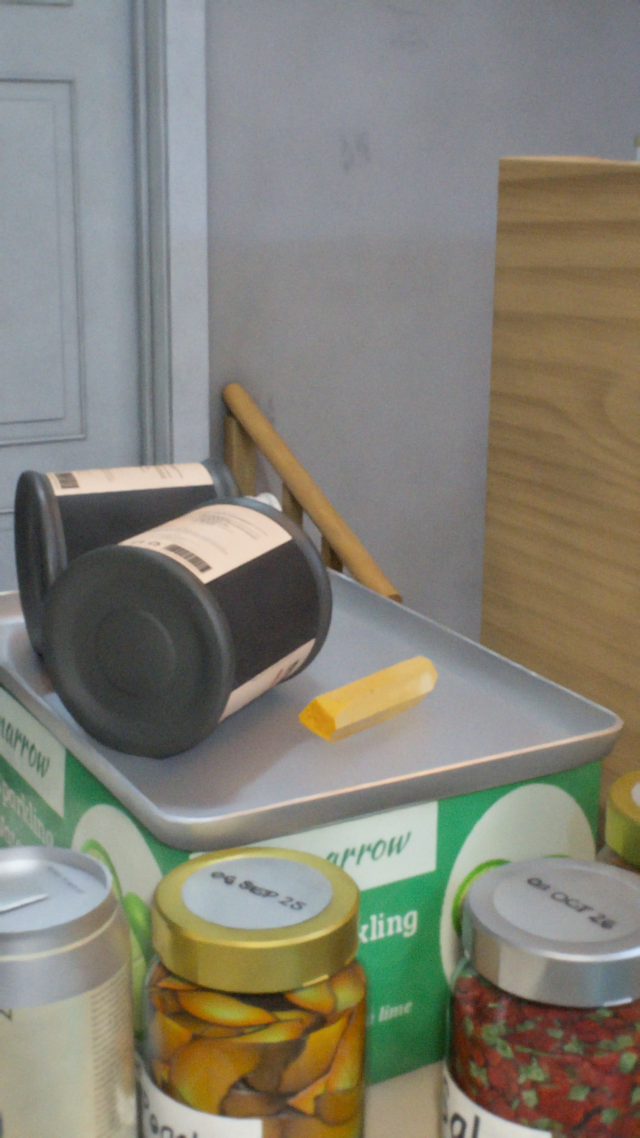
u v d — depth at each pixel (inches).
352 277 110.68
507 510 39.63
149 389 108.07
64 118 102.02
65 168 102.86
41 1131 18.12
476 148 112.83
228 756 25.30
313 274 109.18
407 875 24.50
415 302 113.61
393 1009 25.03
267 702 27.65
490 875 21.31
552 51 113.81
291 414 111.09
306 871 21.37
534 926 19.97
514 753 24.19
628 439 35.01
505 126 113.51
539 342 37.55
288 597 26.09
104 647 25.14
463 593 122.15
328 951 19.97
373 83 107.73
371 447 114.90
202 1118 20.09
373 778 24.51
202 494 29.61
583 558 37.03
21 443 105.91
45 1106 18.05
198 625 24.15
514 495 39.27
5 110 99.96
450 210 113.09
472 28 110.28
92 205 104.33
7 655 29.93
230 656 24.14
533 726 26.67
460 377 117.05
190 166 102.29
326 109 106.55
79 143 102.89
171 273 103.56
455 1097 20.72
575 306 36.14
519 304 38.10
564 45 114.17
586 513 36.71
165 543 24.96
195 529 25.81
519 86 113.24
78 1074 18.15
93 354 106.94
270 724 26.65
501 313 38.82
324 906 20.42
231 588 24.80
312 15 104.40
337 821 23.11
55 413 106.53
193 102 101.31
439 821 24.58
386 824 24.03
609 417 35.52
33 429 106.25
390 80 108.28
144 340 107.27
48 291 104.20
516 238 37.88
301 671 27.88
